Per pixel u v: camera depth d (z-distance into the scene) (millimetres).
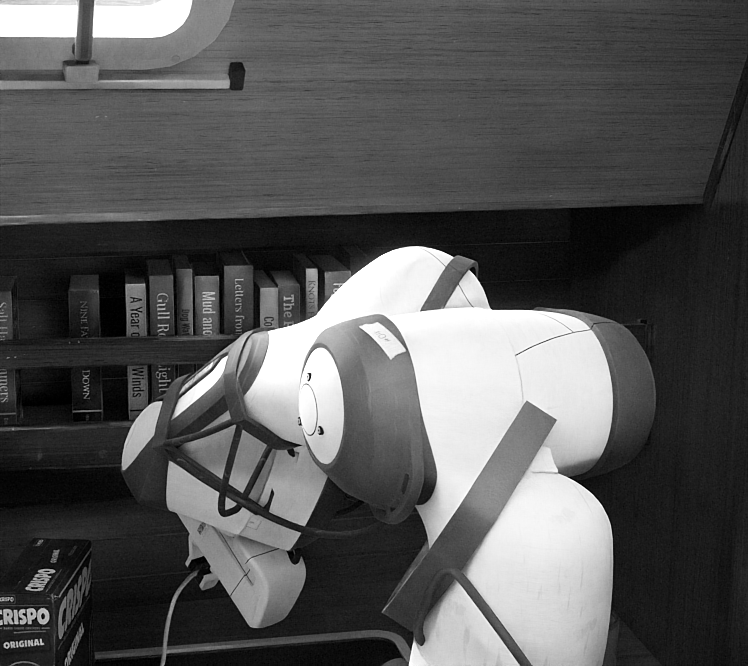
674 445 1661
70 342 1605
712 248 1541
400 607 830
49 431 1613
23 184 1315
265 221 1902
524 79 1381
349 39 1299
